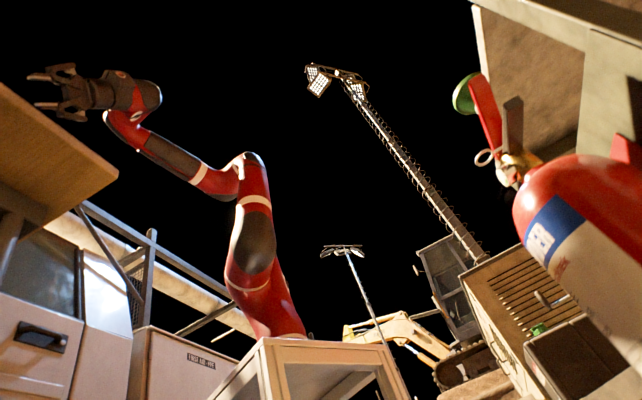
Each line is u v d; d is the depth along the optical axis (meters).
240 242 0.942
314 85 8.011
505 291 2.268
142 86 0.992
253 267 0.955
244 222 0.977
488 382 4.872
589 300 0.323
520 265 2.284
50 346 1.361
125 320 1.796
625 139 0.392
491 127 0.467
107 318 1.697
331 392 0.997
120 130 1.069
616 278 0.297
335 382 0.977
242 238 0.944
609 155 0.436
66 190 0.508
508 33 0.567
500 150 0.482
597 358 1.584
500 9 0.487
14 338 1.265
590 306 0.324
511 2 0.458
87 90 0.869
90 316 1.614
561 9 0.395
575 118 0.749
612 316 0.303
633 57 0.332
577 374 1.582
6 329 1.263
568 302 2.081
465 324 5.746
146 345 1.775
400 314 7.745
